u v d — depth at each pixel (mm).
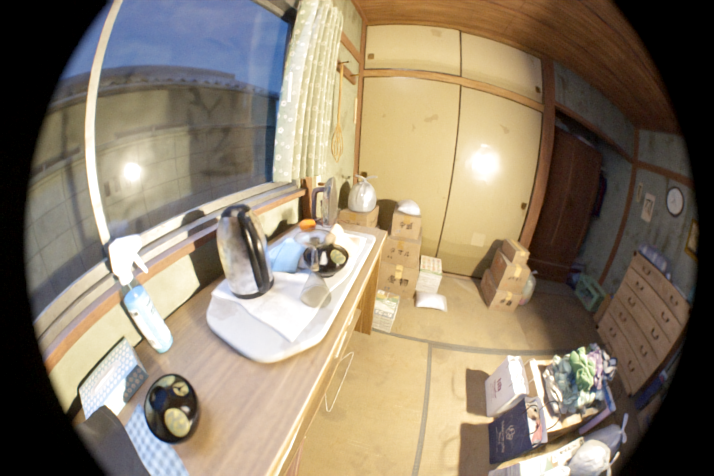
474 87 1168
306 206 1021
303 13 442
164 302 323
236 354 306
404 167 1644
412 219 1381
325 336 389
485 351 1057
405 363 1039
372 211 1427
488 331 1216
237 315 363
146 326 200
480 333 1209
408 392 864
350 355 1084
